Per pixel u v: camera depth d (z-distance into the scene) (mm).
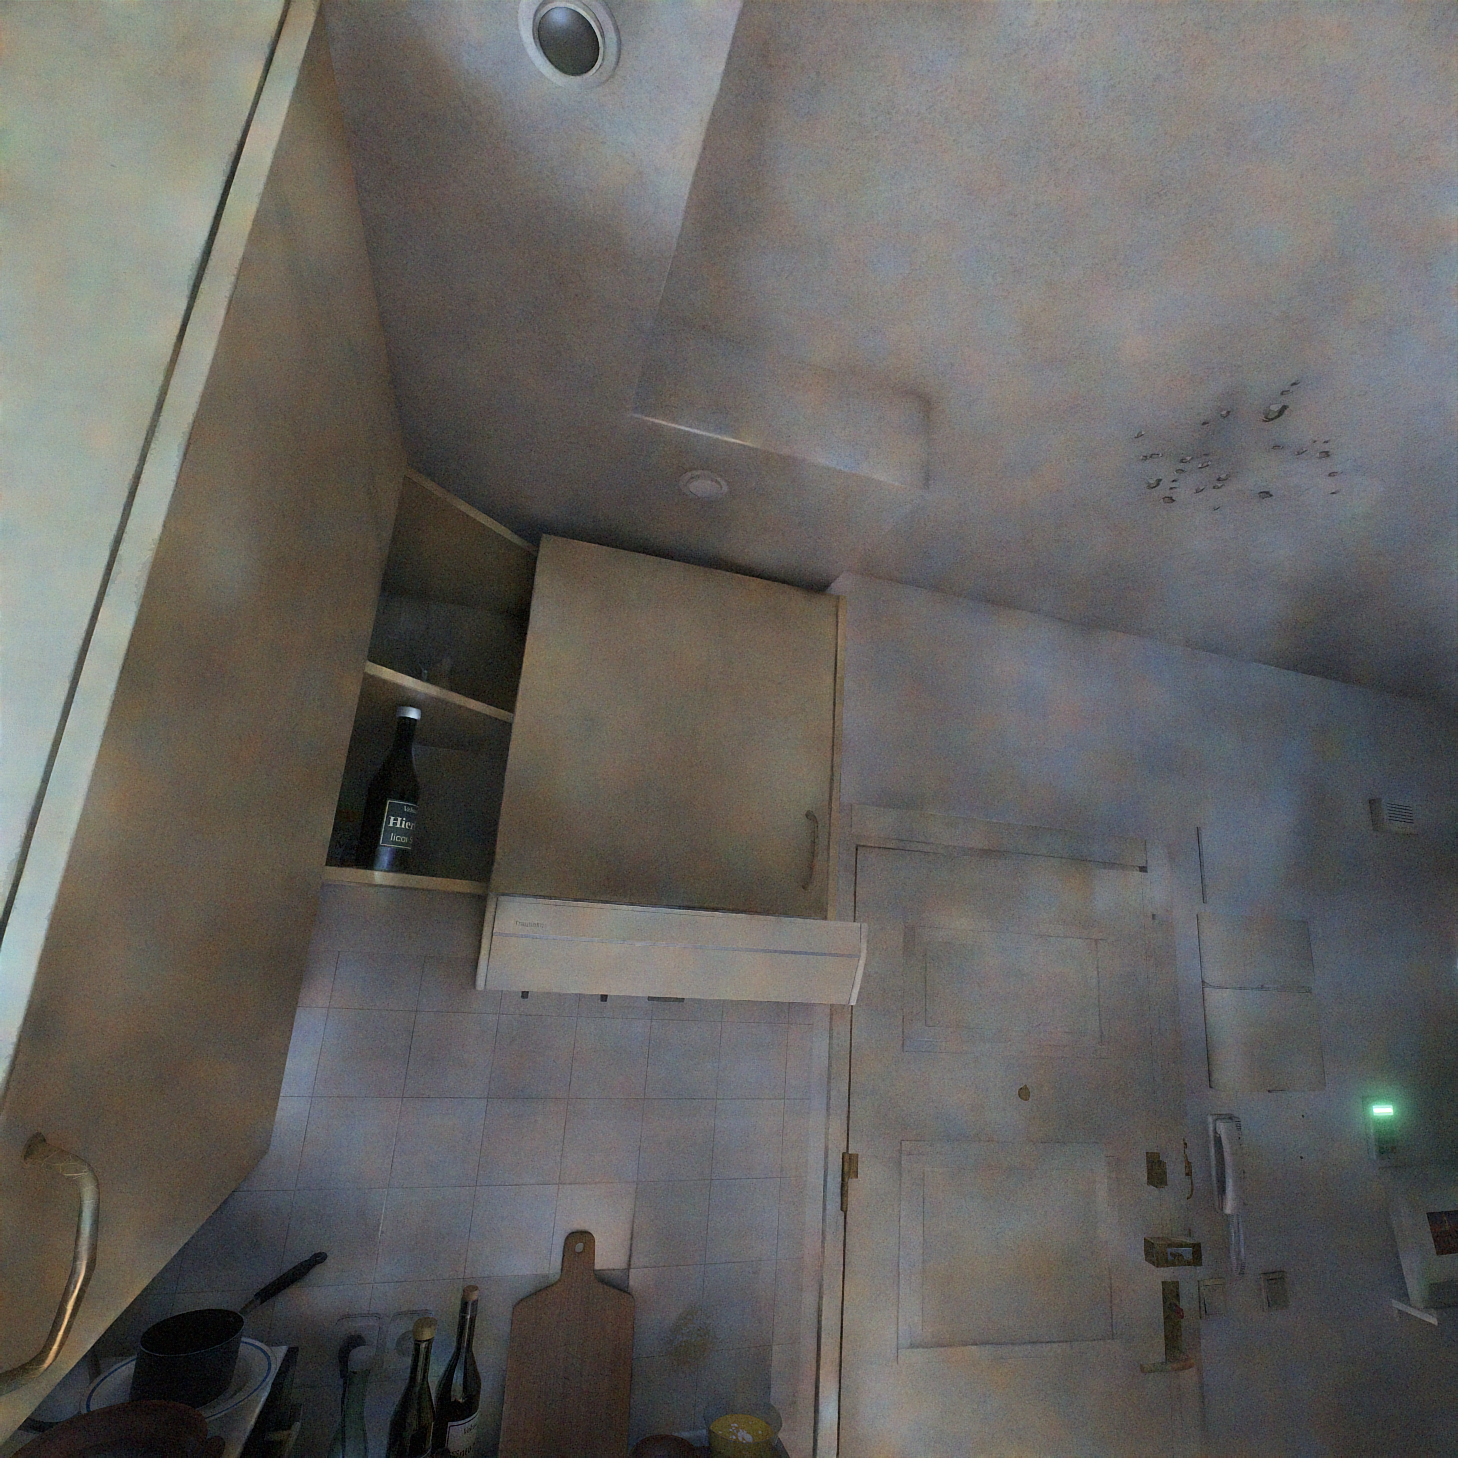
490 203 760
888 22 731
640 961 1060
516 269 838
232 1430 933
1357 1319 1870
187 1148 593
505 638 1571
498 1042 1406
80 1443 833
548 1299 1310
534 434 1132
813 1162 1540
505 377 1013
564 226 781
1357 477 1366
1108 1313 1598
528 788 1207
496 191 747
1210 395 1194
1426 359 1087
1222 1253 1790
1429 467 1323
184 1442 851
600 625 1303
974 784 1860
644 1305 1385
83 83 457
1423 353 1077
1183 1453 1562
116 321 433
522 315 904
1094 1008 1752
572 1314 1312
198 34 487
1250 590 1822
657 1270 1404
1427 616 1885
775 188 909
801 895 1310
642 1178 1431
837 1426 1454
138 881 451
